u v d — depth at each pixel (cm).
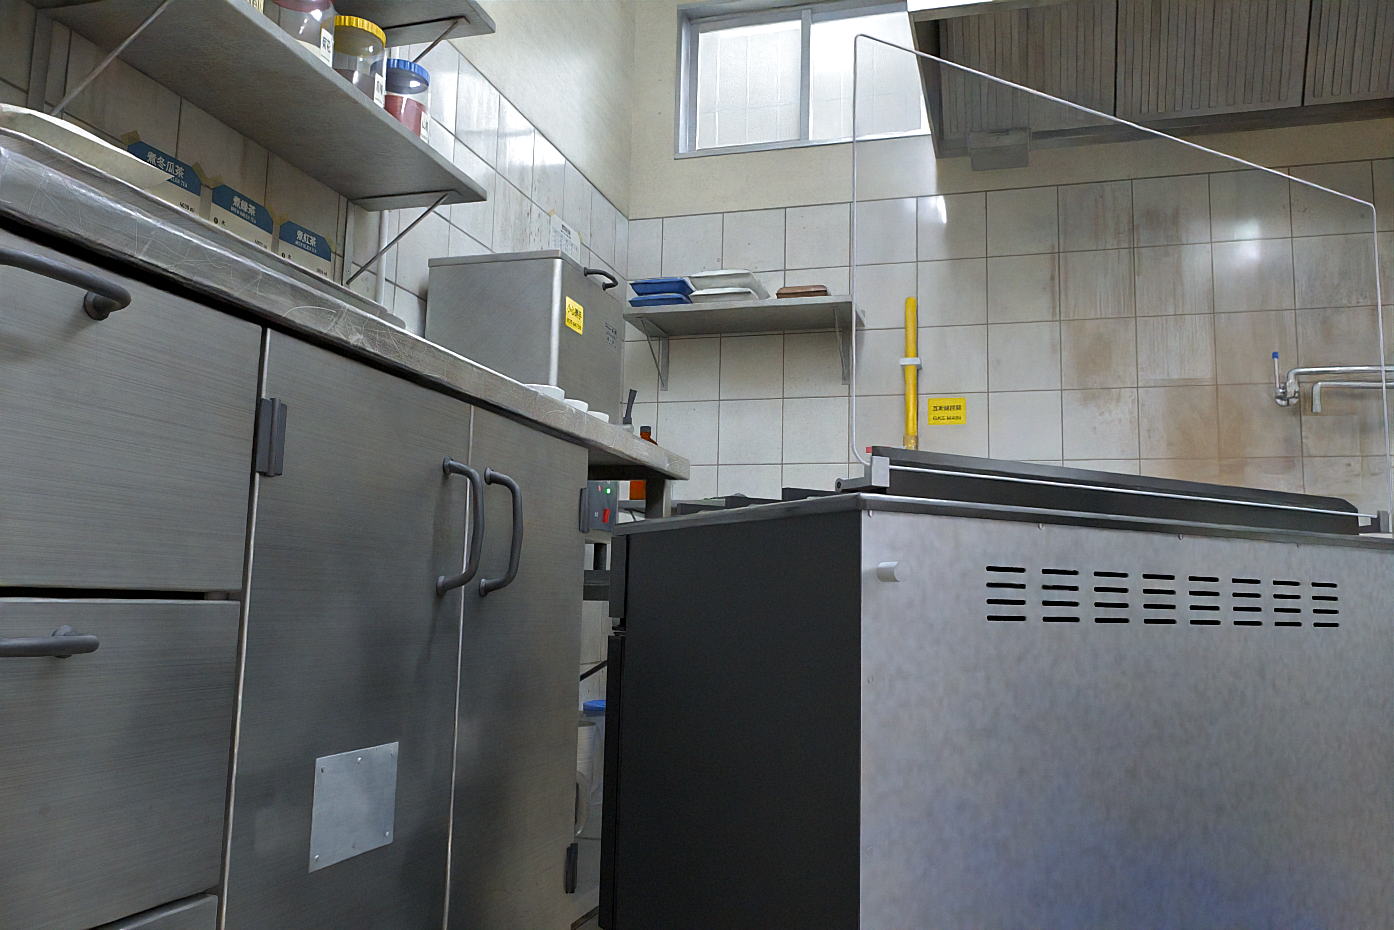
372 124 175.0
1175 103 304.3
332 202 203.9
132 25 146.1
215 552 83.0
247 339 86.7
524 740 133.8
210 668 82.3
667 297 324.8
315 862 94.0
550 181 299.4
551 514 142.4
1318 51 290.6
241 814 85.3
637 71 365.5
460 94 251.5
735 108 362.6
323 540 95.8
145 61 156.0
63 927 69.4
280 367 90.6
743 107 361.9
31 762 67.3
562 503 145.9
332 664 96.8
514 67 278.8
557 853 142.8
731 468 338.3
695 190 353.9
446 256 244.3
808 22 358.3
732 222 348.8
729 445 339.4
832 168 341.7
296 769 91.8
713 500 284.3
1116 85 307.3
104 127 153.1
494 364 223.0
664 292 327.4
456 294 227.7
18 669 66.6
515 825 131.1
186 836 79.7
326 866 95.5
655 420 347.5
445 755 115.5
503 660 128.7
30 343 67.7
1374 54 287.7
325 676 95.8
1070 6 301.6
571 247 312.6
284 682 90.5
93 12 142.3
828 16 360.0
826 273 337.8
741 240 347.2
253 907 86.5
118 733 73.8
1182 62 299.7
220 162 175.3
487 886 124.1
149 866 76.3
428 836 112.0
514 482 124.3
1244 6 291.3
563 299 223.0
